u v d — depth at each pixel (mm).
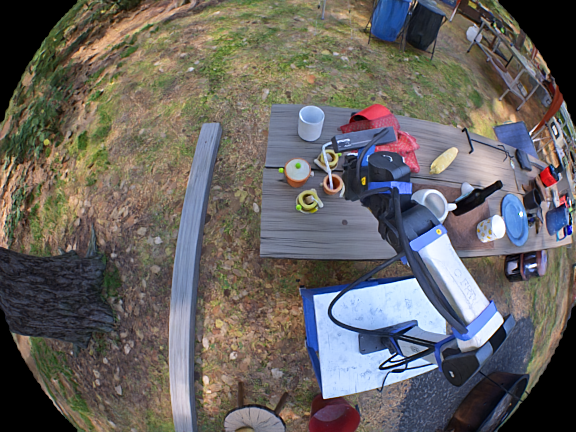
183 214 1379
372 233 645
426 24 1595
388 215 353
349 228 650
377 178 340
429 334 383
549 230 622
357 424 880
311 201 636
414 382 1139
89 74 2081
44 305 690
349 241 639
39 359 929
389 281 1004
